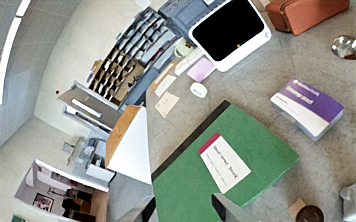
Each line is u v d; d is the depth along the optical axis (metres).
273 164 0.167
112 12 1.726
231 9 0.248
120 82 2.535
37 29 0.918
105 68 2.415
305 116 0.156
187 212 0.242
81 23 1.653
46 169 3.313
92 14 1.609
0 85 0.787
